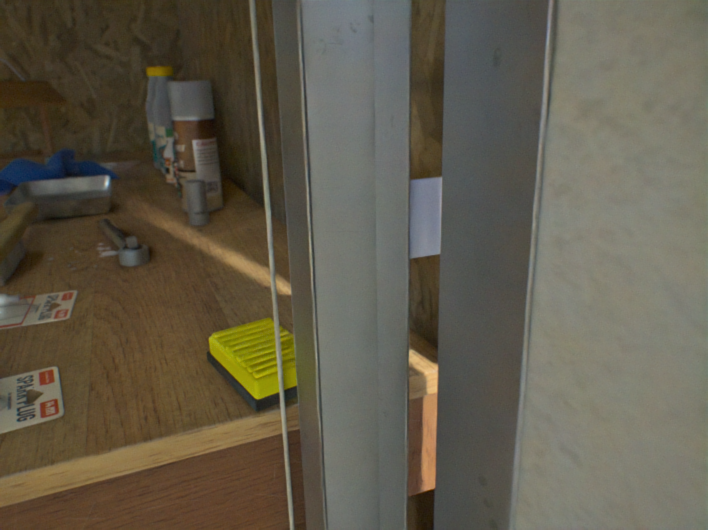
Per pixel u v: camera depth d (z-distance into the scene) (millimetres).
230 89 1120
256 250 687
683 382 173
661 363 179
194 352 436
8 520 316
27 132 1597
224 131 1249
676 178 164
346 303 344
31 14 1522
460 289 279
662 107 165
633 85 173
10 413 360
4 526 316
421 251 356
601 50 182
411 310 511
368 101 312
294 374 367
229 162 1248
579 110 195
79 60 1596
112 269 632
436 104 420
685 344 170
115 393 382
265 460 371
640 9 167
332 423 366
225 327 478
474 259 263
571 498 229
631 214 181
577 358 214
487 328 262
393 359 341
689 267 165
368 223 334
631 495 199
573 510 229
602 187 190
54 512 325
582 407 215
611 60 179
